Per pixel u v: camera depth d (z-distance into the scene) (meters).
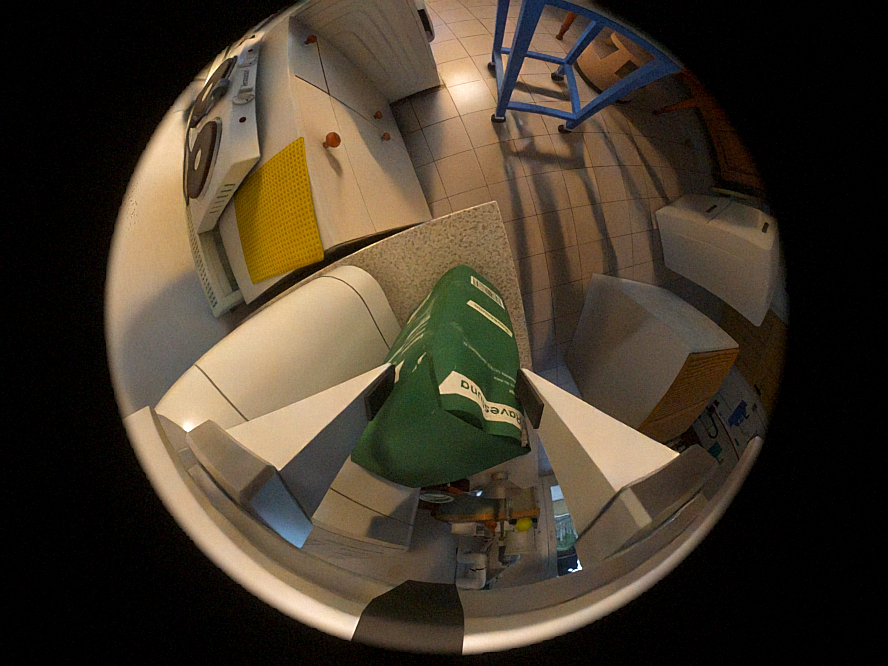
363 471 0.116
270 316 0.106
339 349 0.139
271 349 0.090
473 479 0.484
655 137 0.505
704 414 0.978
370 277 0.213
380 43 0.253
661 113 0.344
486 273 0.220
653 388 0.470
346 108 0.285
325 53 0.163
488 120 0.725
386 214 0.414
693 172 0.484
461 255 0.215
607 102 0.300
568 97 0.569
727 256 0.275
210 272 0.218
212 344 0.256
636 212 0.790
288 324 0.110
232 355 0.070
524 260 1.031
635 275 0.955
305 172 0.185
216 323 0.276
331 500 0.079
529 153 0.780
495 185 0.881
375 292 0.209
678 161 0.511
